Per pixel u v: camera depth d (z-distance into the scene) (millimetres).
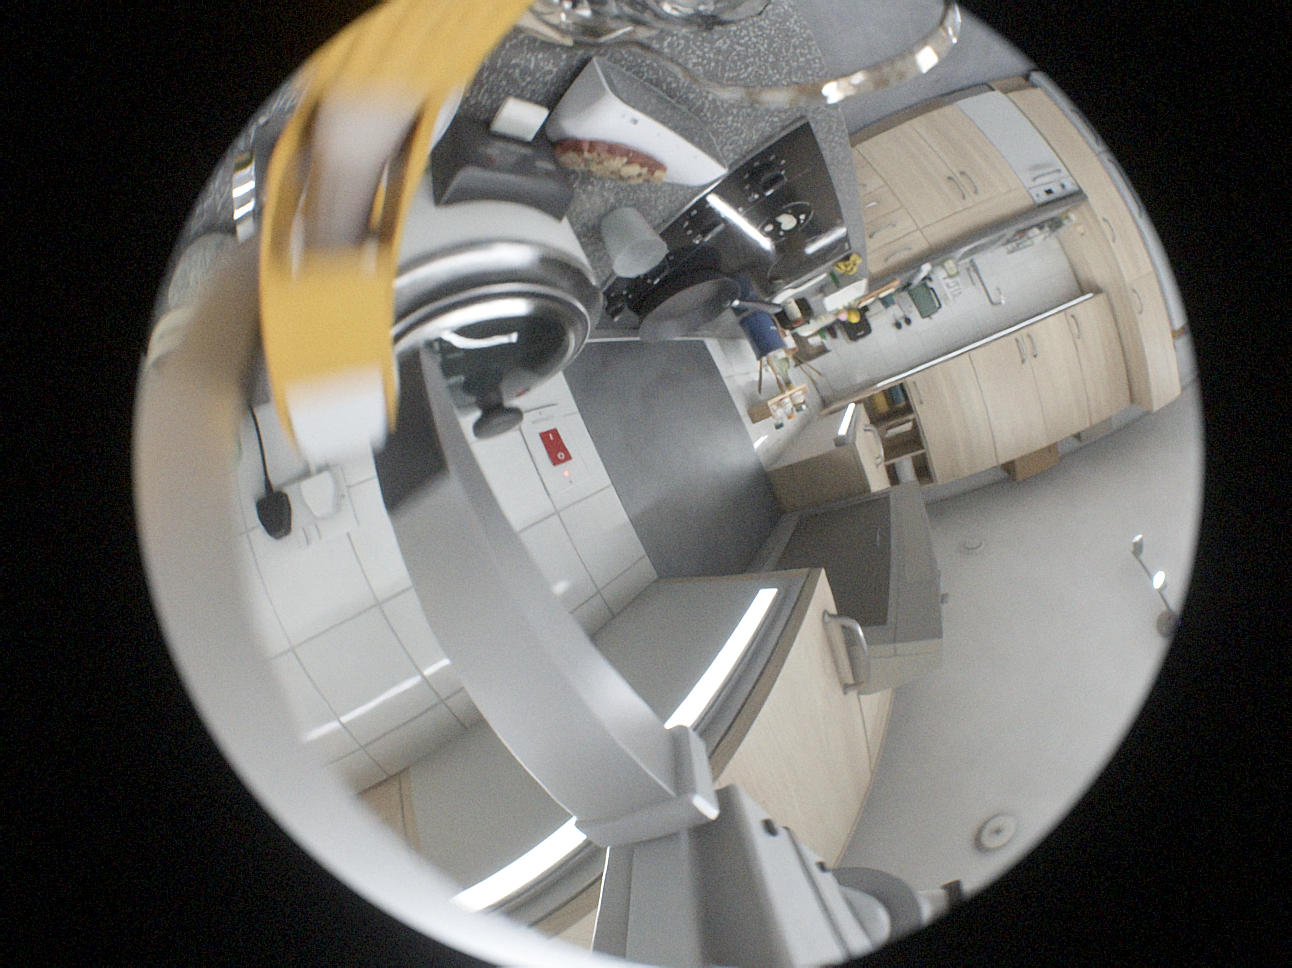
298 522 183
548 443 476
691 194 302
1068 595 428
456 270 112
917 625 310
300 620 151
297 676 115
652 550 575
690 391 834
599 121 118
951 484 1624
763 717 189
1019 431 1029
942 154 638
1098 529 439
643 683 280
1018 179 405
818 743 237
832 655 311
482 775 167
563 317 185
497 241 116
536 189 125
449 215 103
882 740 454
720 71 125
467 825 97
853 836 302
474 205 111
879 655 328
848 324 1546
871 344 1740
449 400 56
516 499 423
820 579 333
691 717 194
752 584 394
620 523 544
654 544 583
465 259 110
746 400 1080
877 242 1099
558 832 97
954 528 1354
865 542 601
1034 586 620
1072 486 750
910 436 1738
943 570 1145
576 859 77
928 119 557
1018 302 959
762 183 285
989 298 1048
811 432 1308
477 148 92
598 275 408
